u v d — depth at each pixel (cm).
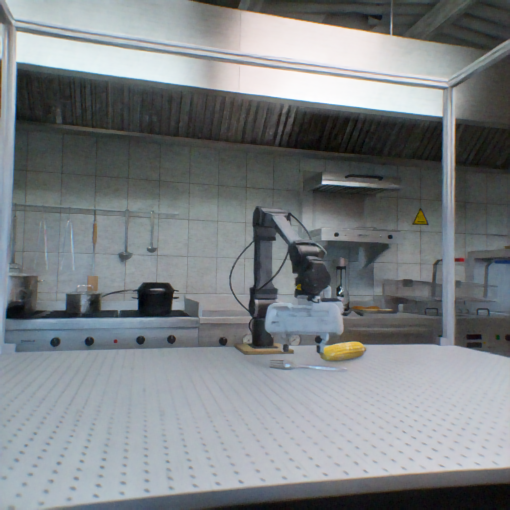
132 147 318.2
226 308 319.0
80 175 308.6
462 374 119.4
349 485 55.2
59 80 279.2
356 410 83.5
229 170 335.2
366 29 325.4
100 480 53.5
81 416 77.4
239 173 337.1
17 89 278.1
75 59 212.9
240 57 159.0
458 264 381.5
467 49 268.9
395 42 257.0
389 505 57.5
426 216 376.0
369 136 341.3
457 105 265.5
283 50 239.6
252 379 106.9
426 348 164.4
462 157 370.1
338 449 64.2
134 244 315.4
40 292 299.0
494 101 272.1
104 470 56.2
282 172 345.8
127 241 311.7
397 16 337.6
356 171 361.8
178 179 325.3
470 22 340.4
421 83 175.4
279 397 91.4
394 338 278.2
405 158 363.3
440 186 380.8
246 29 234.9
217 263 329.6
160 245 319.8
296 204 347.5
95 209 304.3
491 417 81.9
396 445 66.4
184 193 325.9
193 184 327.9
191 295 313.2
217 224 330.9
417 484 57.4
